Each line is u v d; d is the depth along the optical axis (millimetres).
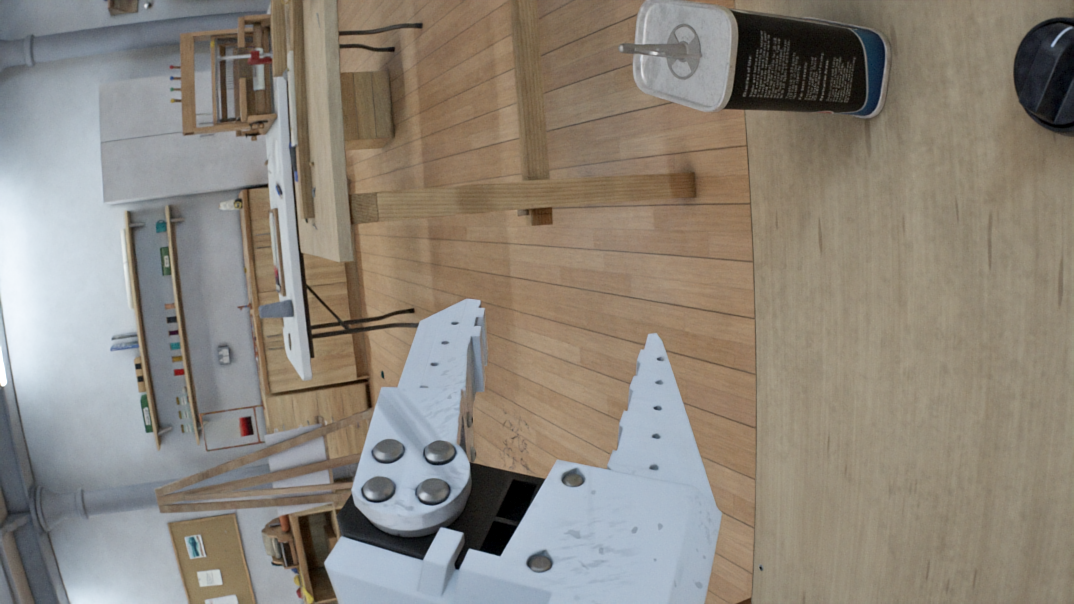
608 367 2297
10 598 4491
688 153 1797
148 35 4986
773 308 449
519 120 1893
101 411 5405
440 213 1533
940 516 341
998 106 285
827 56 320
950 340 330
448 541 127
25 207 4977
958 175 313
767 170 437
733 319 1725
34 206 5011
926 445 349
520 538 126
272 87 3366
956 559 331
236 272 5799
